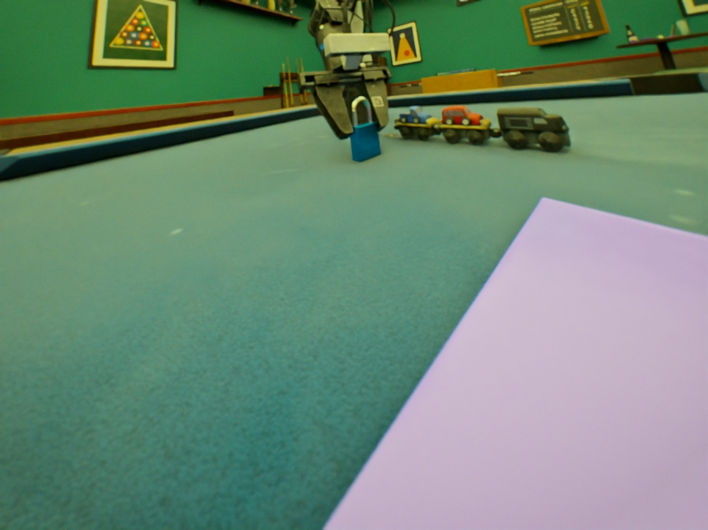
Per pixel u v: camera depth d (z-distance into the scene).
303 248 0.127
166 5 2.584
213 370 0.073
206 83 2.773
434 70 4.094
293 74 3.878
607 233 0.100
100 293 0.111
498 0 3.562
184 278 0.114
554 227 0.107
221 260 0.125
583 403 0.050
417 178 0.206
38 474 0.055
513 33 3.411
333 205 0.173
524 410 0.050
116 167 0.386
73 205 0.231
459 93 0.783
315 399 0.063
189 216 0.180
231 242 0.140
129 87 2.212
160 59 2.445
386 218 0.148
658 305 0.068
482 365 0.059
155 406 0.066
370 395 0.063
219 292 0.104
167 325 0.090
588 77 2.893
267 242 0.136
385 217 0.149
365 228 0.140
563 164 0.202
